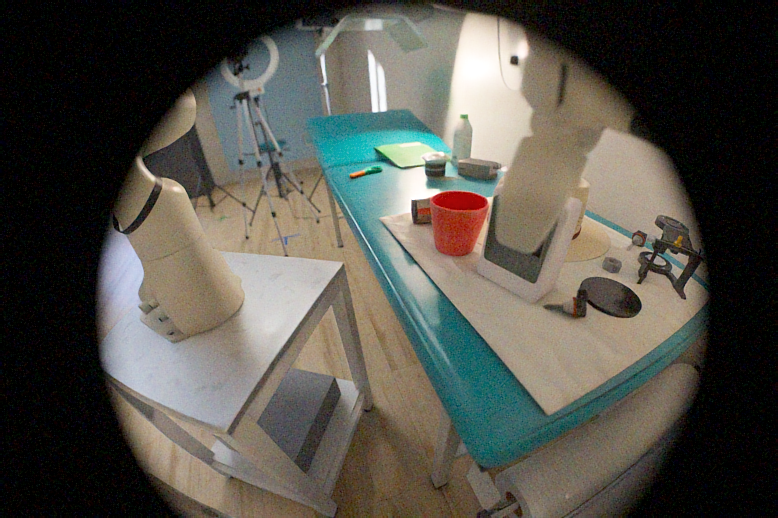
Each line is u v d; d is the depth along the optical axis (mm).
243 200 1857
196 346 406
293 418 695
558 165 187
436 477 703
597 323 366
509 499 389
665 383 453
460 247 491
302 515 717
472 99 1110
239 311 467
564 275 455
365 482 790
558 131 200
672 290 416
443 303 416
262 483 666
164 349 401
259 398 364
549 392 290
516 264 397
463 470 807
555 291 423
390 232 607
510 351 336
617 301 389
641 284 431
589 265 478
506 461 265
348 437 766
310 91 3106
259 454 369
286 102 3090
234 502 733
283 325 437
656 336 340
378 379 1072
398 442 883
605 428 403
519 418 276
